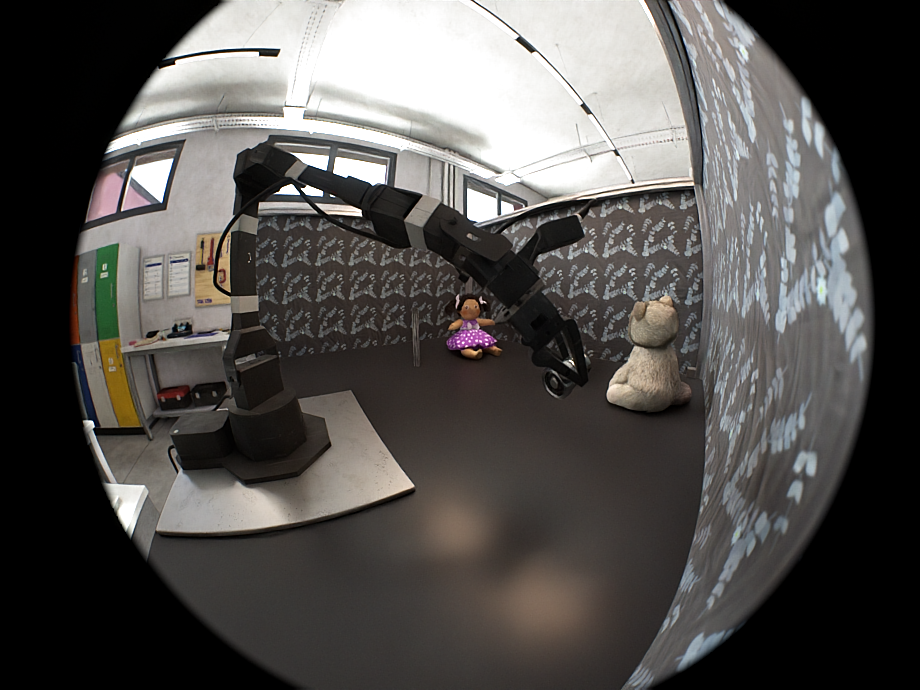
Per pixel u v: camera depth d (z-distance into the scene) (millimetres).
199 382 1352
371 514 196
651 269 627
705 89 101
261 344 263
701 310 504
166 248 954
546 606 93
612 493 212
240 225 212
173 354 1115
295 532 140
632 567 106
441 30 1003
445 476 276
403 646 56
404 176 2836
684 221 508
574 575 119
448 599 106
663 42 91
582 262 832
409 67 1436
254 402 231
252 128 1342
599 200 735
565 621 74
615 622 58
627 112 1789
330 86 1425
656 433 312
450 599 106
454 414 454
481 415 450
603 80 1403
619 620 59
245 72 674
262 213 640
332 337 925
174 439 125
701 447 235
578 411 440
